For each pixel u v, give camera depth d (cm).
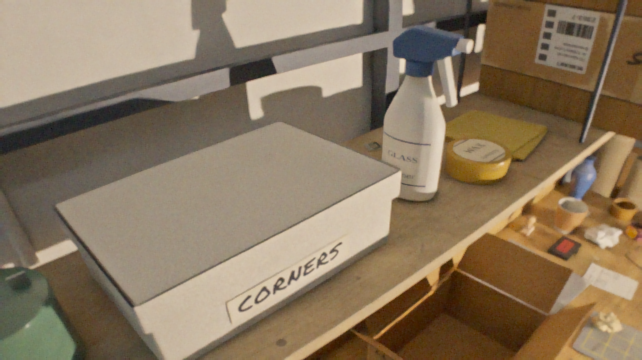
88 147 54.3
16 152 48.9
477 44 98.6
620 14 61.4
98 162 56.0
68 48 47.5
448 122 80.7
